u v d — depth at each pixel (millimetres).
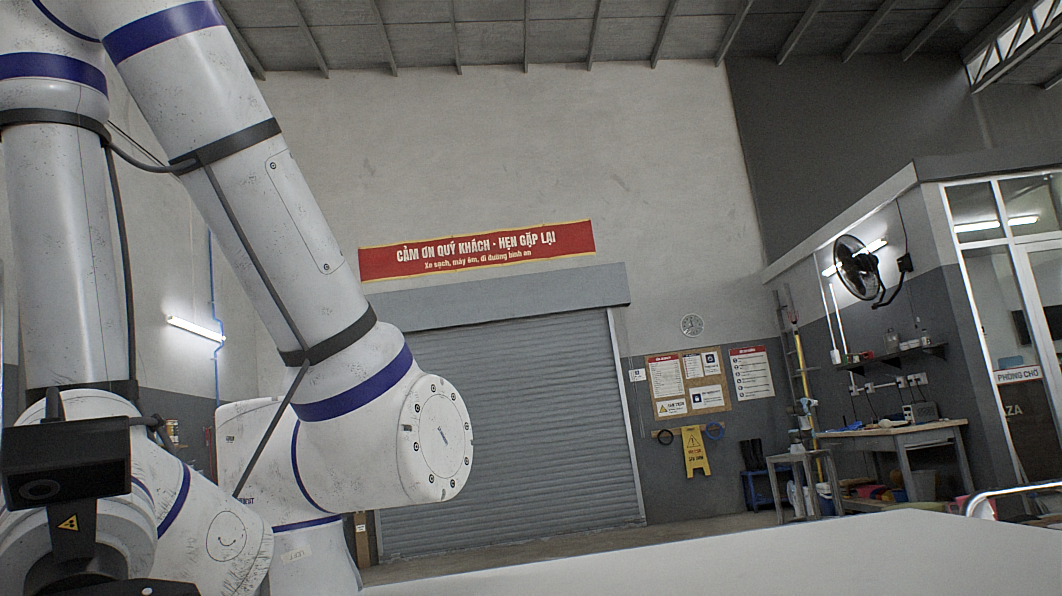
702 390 8742
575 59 9547
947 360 5558
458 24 8651
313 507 907
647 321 8917
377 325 862
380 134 9355
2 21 701
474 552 8207
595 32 8706
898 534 905
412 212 9146
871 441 5793
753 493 8220
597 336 8851
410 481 827
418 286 8950
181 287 6897
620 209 9210
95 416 567
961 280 5462
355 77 9514
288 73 9507
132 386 735
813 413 8055
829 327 7428
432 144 9341
